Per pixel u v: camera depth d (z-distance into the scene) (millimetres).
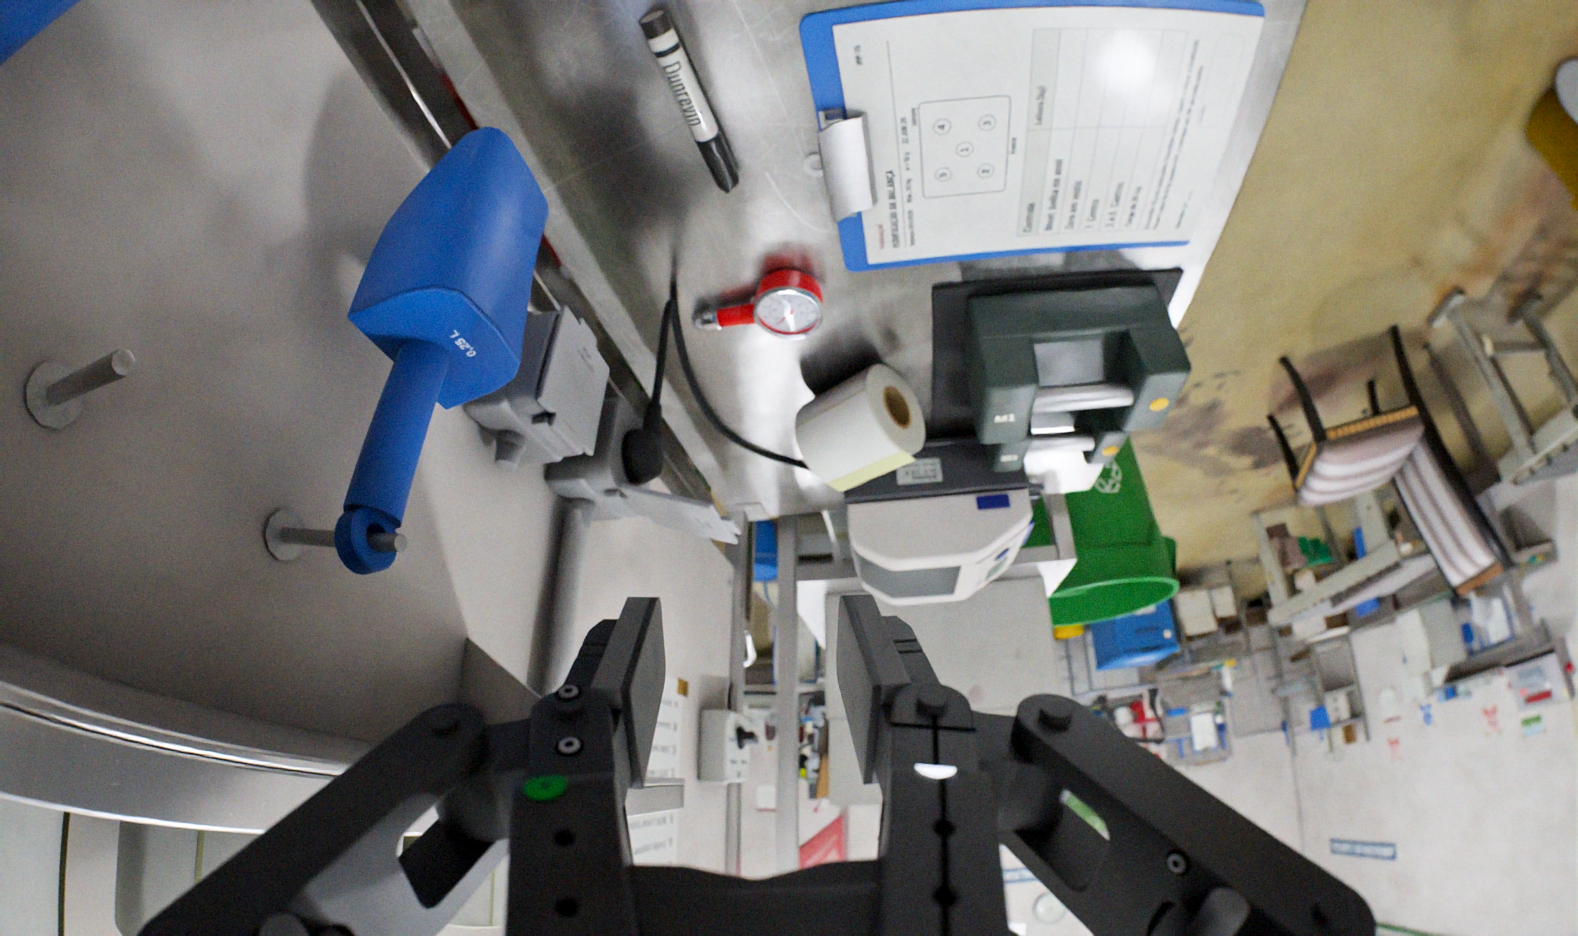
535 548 391
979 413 524
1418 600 2868
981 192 421
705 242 476
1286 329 1729
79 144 97
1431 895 2532
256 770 68
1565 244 1060
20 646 81
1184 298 513
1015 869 5243
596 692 86
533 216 280
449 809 70
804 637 3028
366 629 235
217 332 166
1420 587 2859
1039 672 891
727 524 403
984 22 302
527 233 270
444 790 65
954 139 381
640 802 210
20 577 85
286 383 201
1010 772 78
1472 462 2645
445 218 219
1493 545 1184
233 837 85
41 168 85
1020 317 497
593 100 355
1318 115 1016
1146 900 56
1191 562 4105
